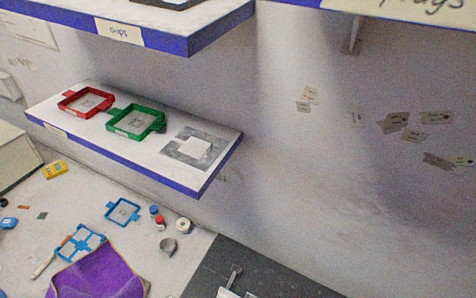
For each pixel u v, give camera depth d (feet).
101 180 3.212
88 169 3.334
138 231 2.723
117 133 1.649
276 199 1.956
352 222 1.725
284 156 1.666
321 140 1.465
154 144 1.600
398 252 1.688
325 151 1.496
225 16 0.991
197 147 1.589
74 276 2.346
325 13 1.091
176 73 1.686
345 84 1.223
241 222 2.386
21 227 2.725
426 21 0.343
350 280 2.116
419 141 1.214
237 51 1.387
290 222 2.041
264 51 1.316
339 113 1.321
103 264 2.450
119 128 1.624
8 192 3.048
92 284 2.321
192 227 2.771
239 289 1.937
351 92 1.232
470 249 1.426
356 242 1.820
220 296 1.822
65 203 2.955
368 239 1.747
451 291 1.671
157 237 2.679
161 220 2.636
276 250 2.384
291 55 1.263
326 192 1.677
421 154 1.248
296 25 1.172
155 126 1.647
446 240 1.464
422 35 0.984
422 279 1.729
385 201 1.503
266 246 2.427
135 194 3.064
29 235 2.662
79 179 3.216
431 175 1.285
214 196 2.343
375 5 0.358
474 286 1.561
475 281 1.536
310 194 1.756
